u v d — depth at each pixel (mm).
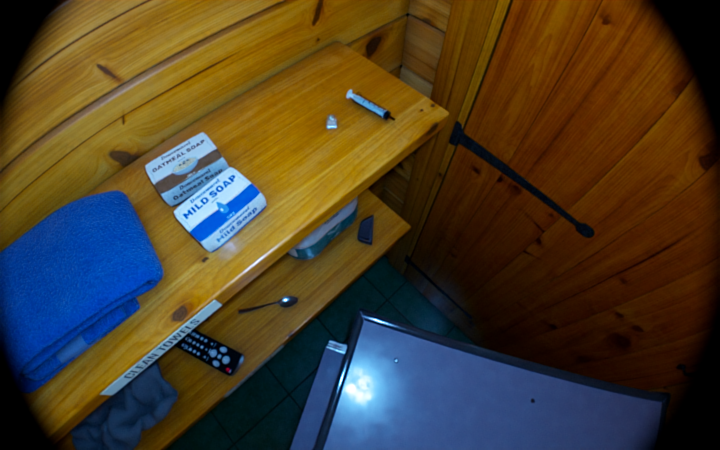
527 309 988
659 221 500
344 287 754
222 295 366
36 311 293
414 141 466
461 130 729
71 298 303
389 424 459
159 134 454
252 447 1305
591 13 395
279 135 466
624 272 621
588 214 613
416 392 479
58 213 352
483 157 738
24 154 329
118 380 318
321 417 540
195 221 363
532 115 577
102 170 422
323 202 414
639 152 463
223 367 650
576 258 707
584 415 456
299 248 713
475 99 665
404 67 778
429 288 1490
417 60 727
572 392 473
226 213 368
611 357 806
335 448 444
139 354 326
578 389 474
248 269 373
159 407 583
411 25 674
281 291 748
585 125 510
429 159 895
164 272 370
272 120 480
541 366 489
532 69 521
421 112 488
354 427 457
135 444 573
